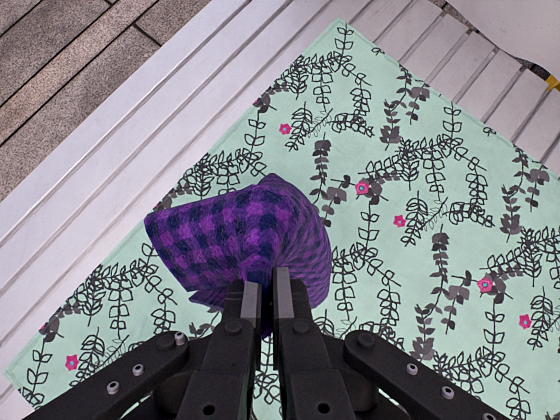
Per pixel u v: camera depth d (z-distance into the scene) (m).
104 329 0.440
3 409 0.419
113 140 0.498
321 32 0.537
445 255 0.460
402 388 0.073
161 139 0.498
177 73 0.522
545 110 0.509
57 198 0.479
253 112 0.506
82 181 0.484
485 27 0.527
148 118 0.505
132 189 0.482
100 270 0.456
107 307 0.446
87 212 0.475
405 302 0.447
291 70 0.522
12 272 0.456
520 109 0.509
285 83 0.516
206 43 0.547
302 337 0.089
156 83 0.518
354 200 0.477
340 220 0.471
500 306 0.446
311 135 0.498
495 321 0.442
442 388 0.072
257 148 0.494
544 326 0.440
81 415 0.064
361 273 0.456
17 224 0.472
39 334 0.438
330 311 0.445
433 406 0.068
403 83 0.517
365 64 0.524
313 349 0.085
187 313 0.445
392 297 0.449
